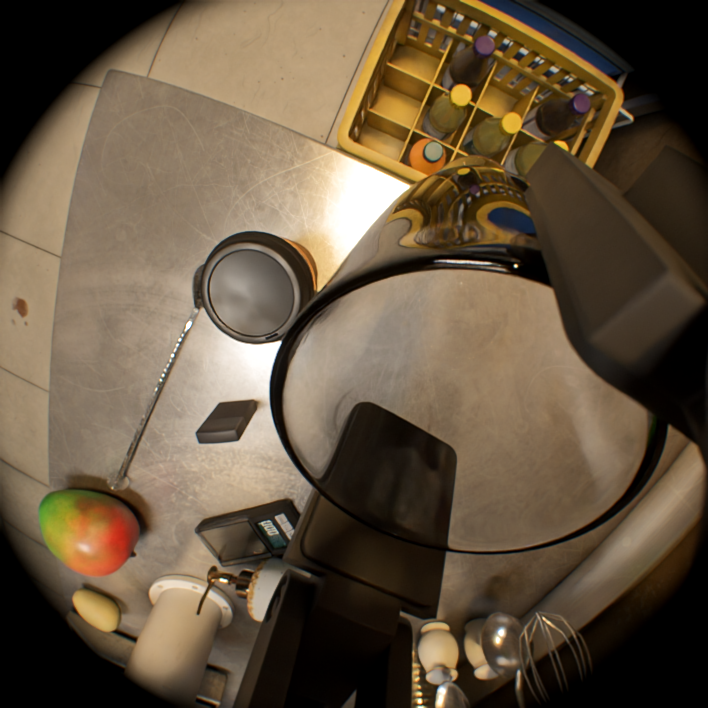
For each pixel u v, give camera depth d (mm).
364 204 267
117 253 282
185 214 271
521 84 626
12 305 1173
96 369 324
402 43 637
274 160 256
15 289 1150
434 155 561
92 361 321
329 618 57
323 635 57
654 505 354
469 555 407
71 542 310
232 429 282
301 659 57
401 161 753
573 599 397
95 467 370
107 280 291
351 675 58
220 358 317
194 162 256
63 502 330
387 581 62
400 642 60
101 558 320
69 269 287
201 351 315
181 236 277
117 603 475
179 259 284
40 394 1316
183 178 261
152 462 364
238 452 355
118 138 248
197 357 317
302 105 944
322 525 64
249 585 368
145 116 243
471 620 459
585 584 392
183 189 264
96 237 277
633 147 636
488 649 363
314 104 943
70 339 312
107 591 464
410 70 683
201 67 900
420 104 708
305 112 951
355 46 882
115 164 256
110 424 347
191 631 385
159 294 295
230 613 448
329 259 283
